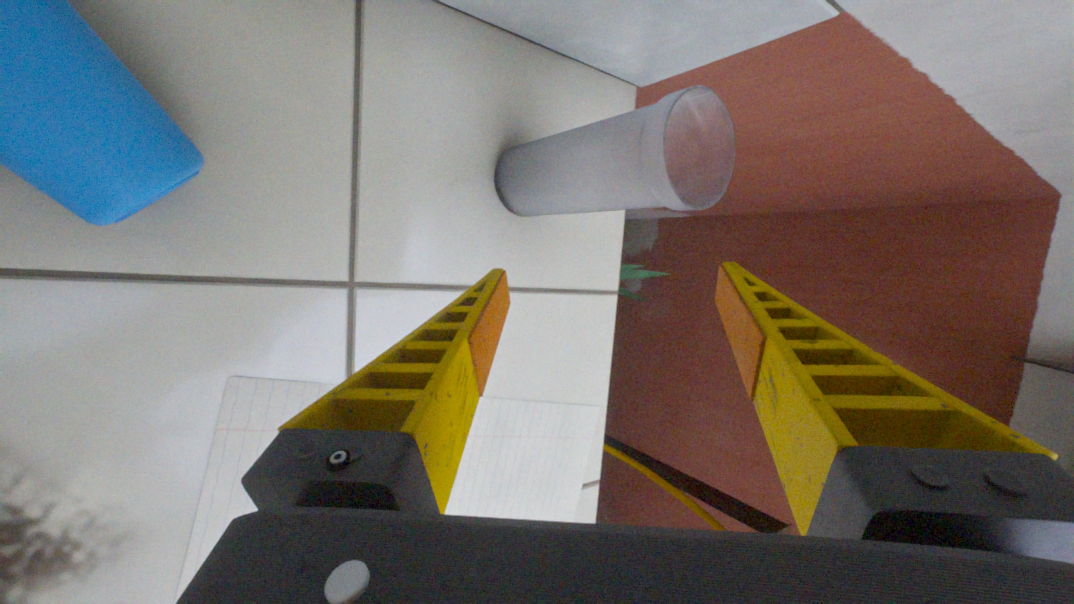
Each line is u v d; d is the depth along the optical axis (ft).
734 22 0.884
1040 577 0.179
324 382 0.872
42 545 0.680
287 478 0.265
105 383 0.691
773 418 0.348
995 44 0.957
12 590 0.670
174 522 0.765
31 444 0.657
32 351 0.644
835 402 0.282
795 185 2.411
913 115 1.349
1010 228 2.426
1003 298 2.445
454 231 0.985
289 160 0.787
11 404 0.641
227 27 0.716
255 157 0.758
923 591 0.176
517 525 0.215
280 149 0.777
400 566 0.202
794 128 1.522
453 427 0.361
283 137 0.777
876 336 2.894
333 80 0.809
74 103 0.514
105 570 0.724
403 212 0.915
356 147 0.853
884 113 1.345
